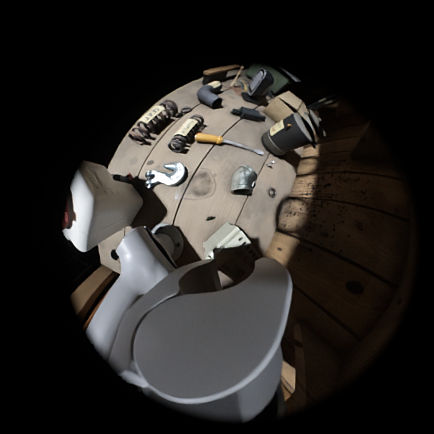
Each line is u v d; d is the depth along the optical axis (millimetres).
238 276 205
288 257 281
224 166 184
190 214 196
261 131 161
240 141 163
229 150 167
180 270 61
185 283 53
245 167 164
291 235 297
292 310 201
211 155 158
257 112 95
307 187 257
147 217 144
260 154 202
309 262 214
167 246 143
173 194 160
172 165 118
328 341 70
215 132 125
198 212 203
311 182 241
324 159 174
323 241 190
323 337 87
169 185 139
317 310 143
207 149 145
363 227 89
